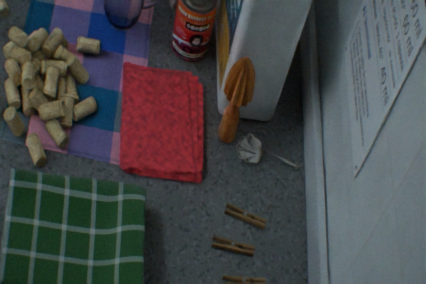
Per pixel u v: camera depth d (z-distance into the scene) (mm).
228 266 1089
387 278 825
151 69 1240
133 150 1136
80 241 1015
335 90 1144
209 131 1212
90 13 1288
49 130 1121
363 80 994
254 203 1158
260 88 1177
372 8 989
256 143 1217
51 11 1270
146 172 1135
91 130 1159
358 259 935
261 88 1177
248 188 1170
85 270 993
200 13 1193
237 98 1119
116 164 1138
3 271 961
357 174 984
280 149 1226
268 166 1202
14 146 1112
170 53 1282
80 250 1008
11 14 1248
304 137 1241
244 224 1133
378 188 895
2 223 1039
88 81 1208
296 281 1101
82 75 1183
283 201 1172
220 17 1268
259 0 1040
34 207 1016
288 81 1310
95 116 1175
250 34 1089
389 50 902
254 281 1077
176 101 1208
